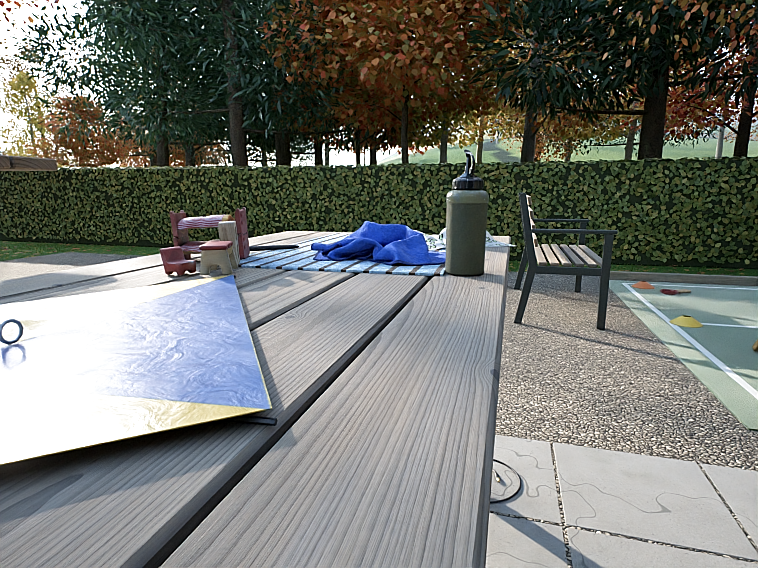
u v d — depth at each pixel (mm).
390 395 312
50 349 373
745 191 5354
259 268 820
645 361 2559
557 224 5925
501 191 6019
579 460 1618
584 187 5766
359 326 470
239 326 438
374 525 191
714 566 1178
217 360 348
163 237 7529
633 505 1393
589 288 4454
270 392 316
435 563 172
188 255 922
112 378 314
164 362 344
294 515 197
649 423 1882
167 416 260
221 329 428
